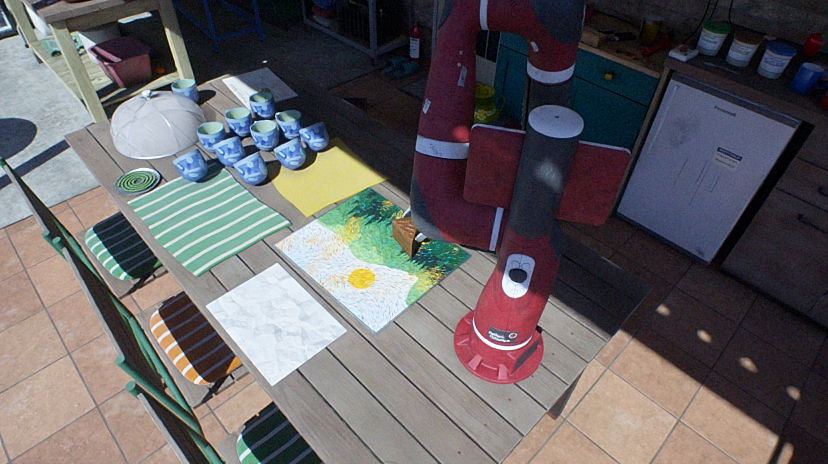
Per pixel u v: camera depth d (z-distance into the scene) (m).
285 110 1.875
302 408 1.036
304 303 1.230
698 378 1.931
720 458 1.705
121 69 2.999
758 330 2.101
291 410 1.032
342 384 1.078
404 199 1.526
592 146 0.771
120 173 1.581
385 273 1.302
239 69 3.667
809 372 1.958
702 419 1.809
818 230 1.837
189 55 3.820
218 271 1.298
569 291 1.281
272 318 1.195
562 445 1.732
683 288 2.261
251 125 1.644
